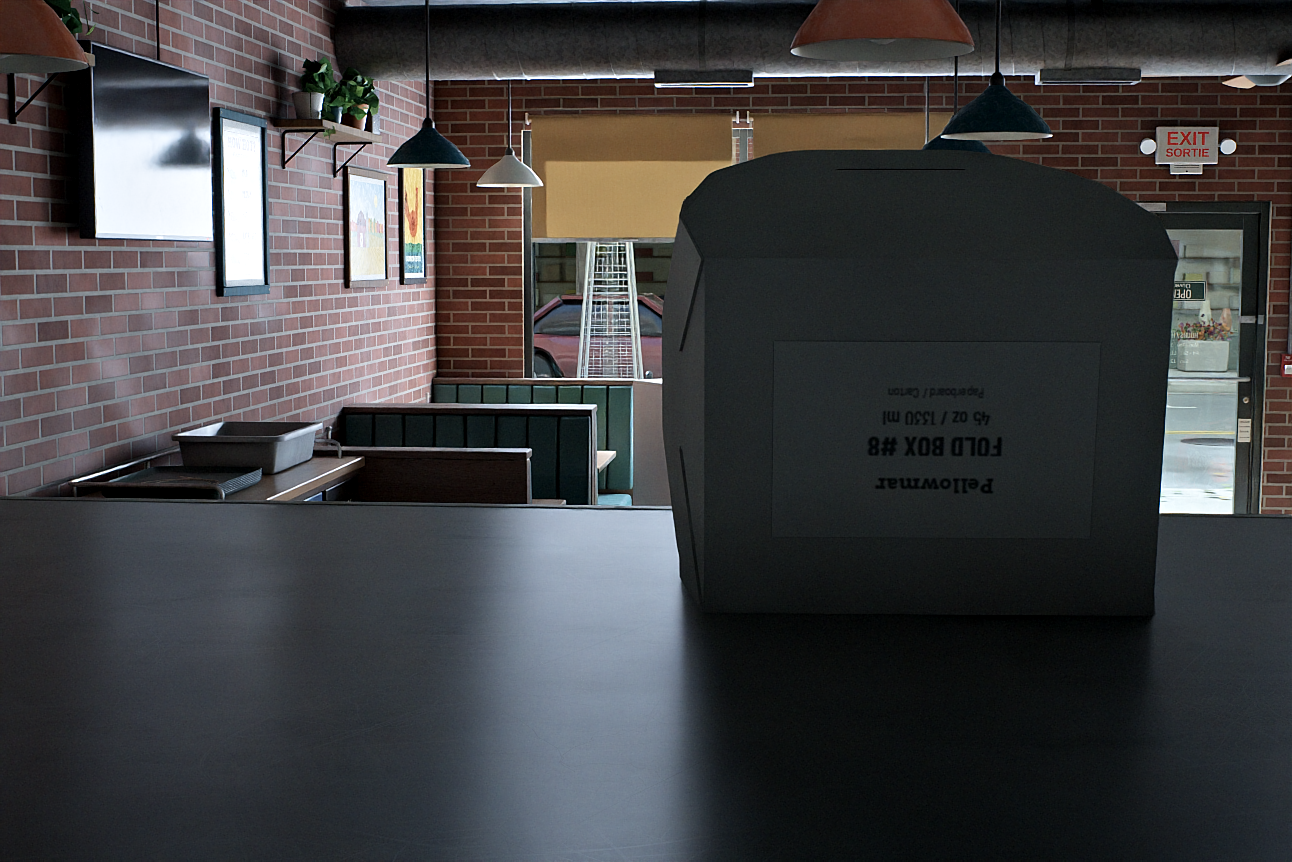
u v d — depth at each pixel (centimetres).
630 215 952.7
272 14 673.1
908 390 56.0
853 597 57.7
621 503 916.9
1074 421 55.9
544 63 758.8
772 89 944.1
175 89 544.3
